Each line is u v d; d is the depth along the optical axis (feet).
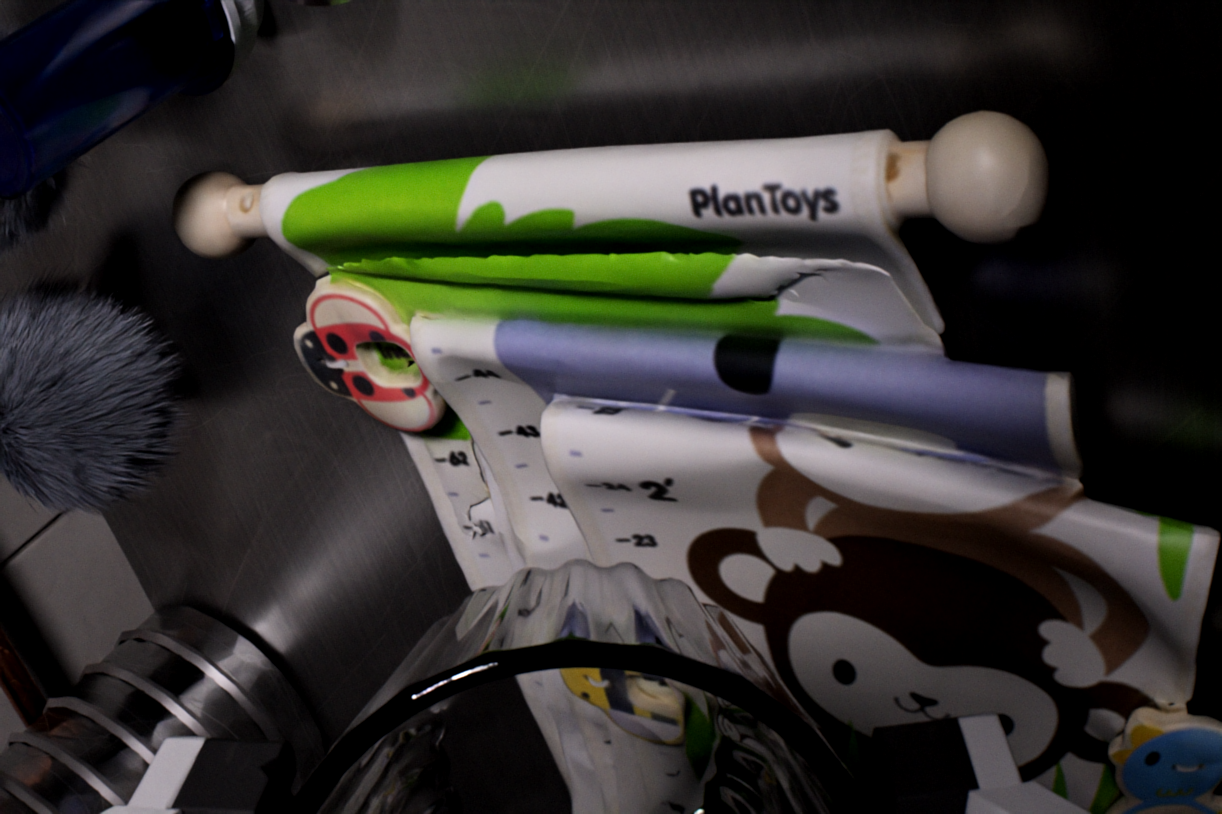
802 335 0.927
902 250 0.807
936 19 0.790
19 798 1.682
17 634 2.110
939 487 0.880
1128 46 0.700
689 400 1.032
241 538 1.730
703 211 0.878
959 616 0.947
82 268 1.650
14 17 1.398
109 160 1.494
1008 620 0.914
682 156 0.889
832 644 1.071
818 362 0.904
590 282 1.007
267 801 0.487
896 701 1.051
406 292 1.172
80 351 1.513
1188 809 0.836
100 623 2.207
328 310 1.237
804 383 0.911
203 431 1.655
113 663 1.860
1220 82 0.660
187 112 1.359
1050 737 0.943
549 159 0.978
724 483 1.025
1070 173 0.769
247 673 1.817
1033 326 0.839
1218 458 0.763
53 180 1.368
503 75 1.065
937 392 0.837
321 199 1.139
